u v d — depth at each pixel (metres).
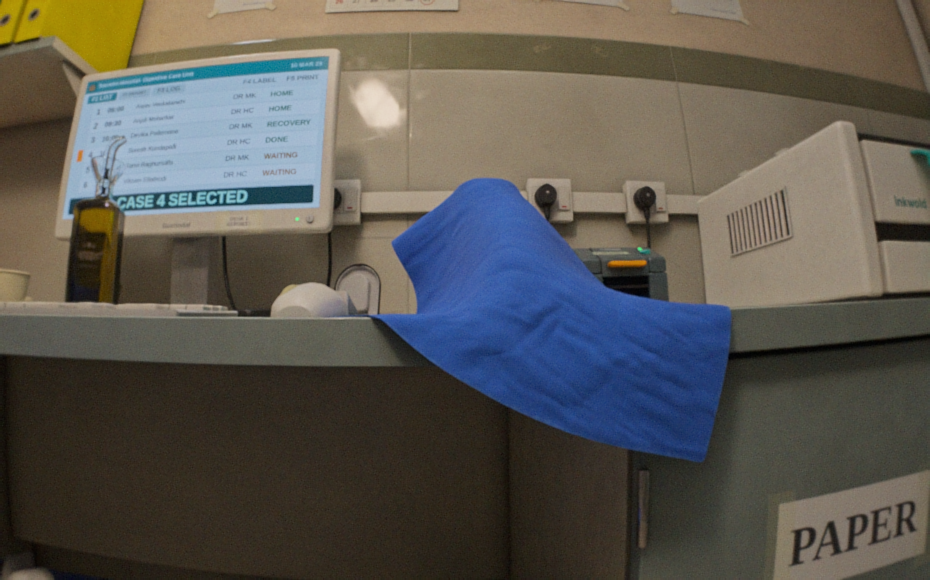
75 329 0.256
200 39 0.965
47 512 0.735
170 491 0.759
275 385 0.798
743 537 0.263
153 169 0.709
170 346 0.258
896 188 0.449
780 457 0.272
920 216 0.446
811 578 0.259
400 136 0.939
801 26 1.046
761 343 0.273
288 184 0.713
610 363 0.255
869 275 0.434
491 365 0.251
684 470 0.269
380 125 0.941
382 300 0.890
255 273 0.887
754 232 0.642
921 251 0.437
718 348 0.261
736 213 0.685
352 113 0.942
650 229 0.932
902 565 0.262
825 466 0.272
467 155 0.938
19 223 0.879
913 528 0.266
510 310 0.269
